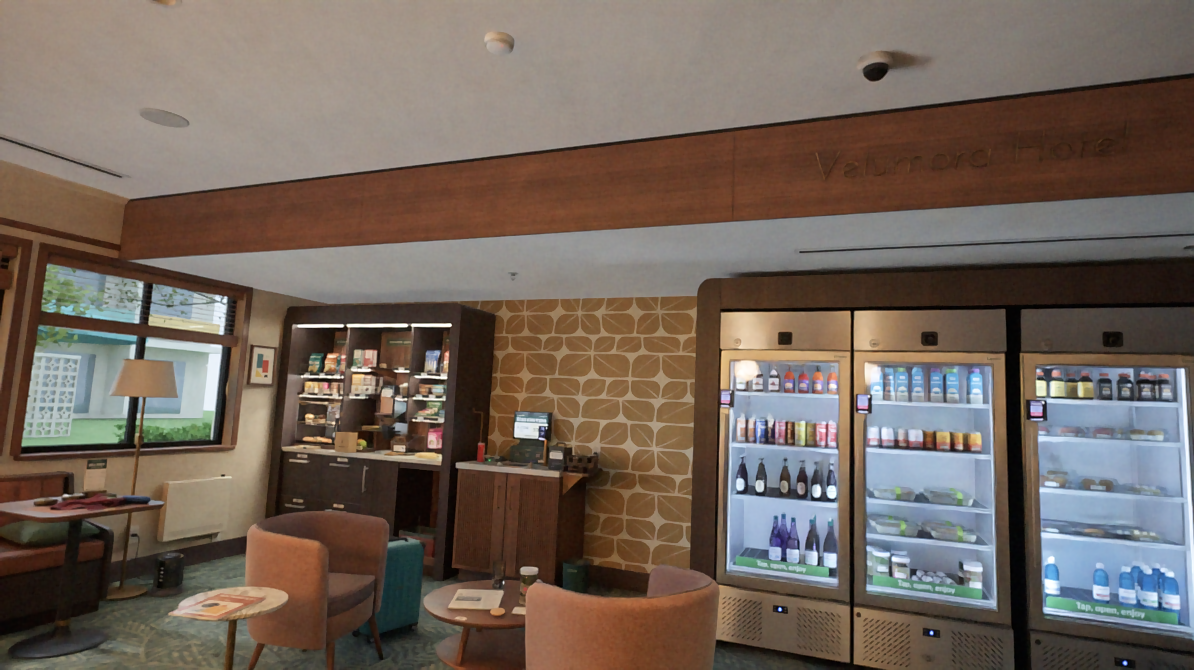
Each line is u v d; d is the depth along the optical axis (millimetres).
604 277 4527
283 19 2340
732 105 2843
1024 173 2578
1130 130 2462
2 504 3465
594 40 2385
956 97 2684
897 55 2393
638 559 5020
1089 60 2369
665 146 3168
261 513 5773
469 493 5046
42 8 2339
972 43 2296
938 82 2571
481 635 3348
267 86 2862
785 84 2641
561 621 2301
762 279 4013
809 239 3303
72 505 3451
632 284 4740
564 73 2633
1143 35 2204
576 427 5346
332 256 4238
